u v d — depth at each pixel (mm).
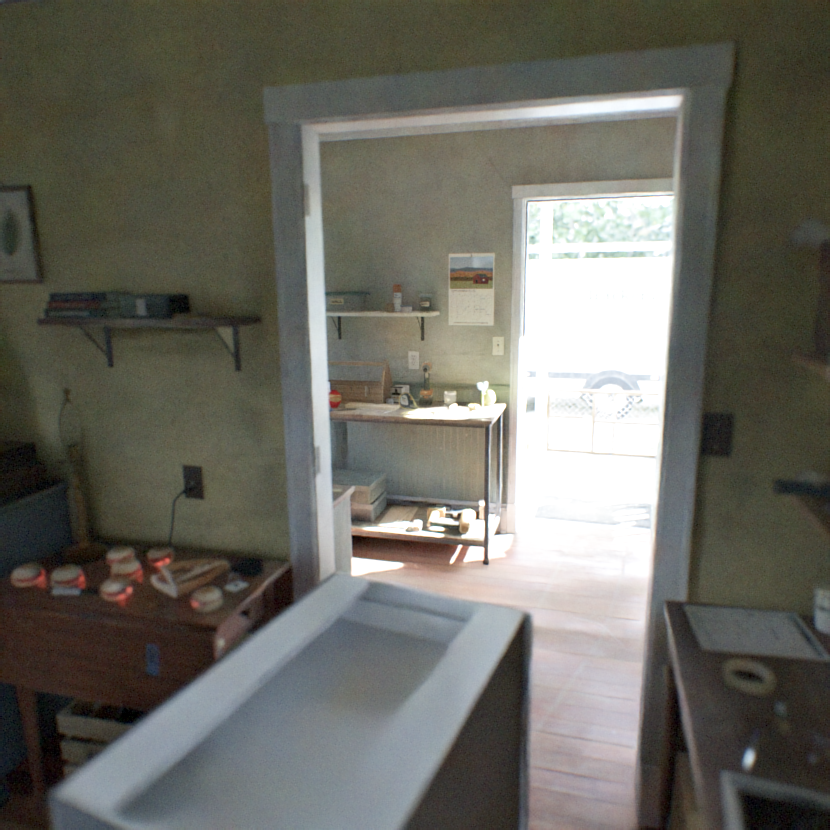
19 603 1882
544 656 2805
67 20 1957
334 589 1572
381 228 4029
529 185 3724
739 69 1520
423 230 3961
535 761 2196
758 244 1580
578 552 3864
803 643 1552
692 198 1583
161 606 1753
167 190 1978
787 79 1499
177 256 2013
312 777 1115
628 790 2068
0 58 2045
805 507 1384
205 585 1872
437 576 3571
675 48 1526
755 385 1643
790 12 1472
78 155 2037
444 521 3923
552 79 1609
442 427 4174
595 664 2744
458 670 1242
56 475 2315
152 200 1999
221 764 1147
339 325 4224
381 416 3682
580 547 3936
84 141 2022
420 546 3974
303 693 1342
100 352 2161
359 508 3984
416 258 4007
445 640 1520
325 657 1470
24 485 2086
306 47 1781
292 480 2036
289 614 1457
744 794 1086
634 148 3562
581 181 3667
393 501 4348
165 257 2025
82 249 2101
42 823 1965
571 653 2826
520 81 1630
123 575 1842
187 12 1852
